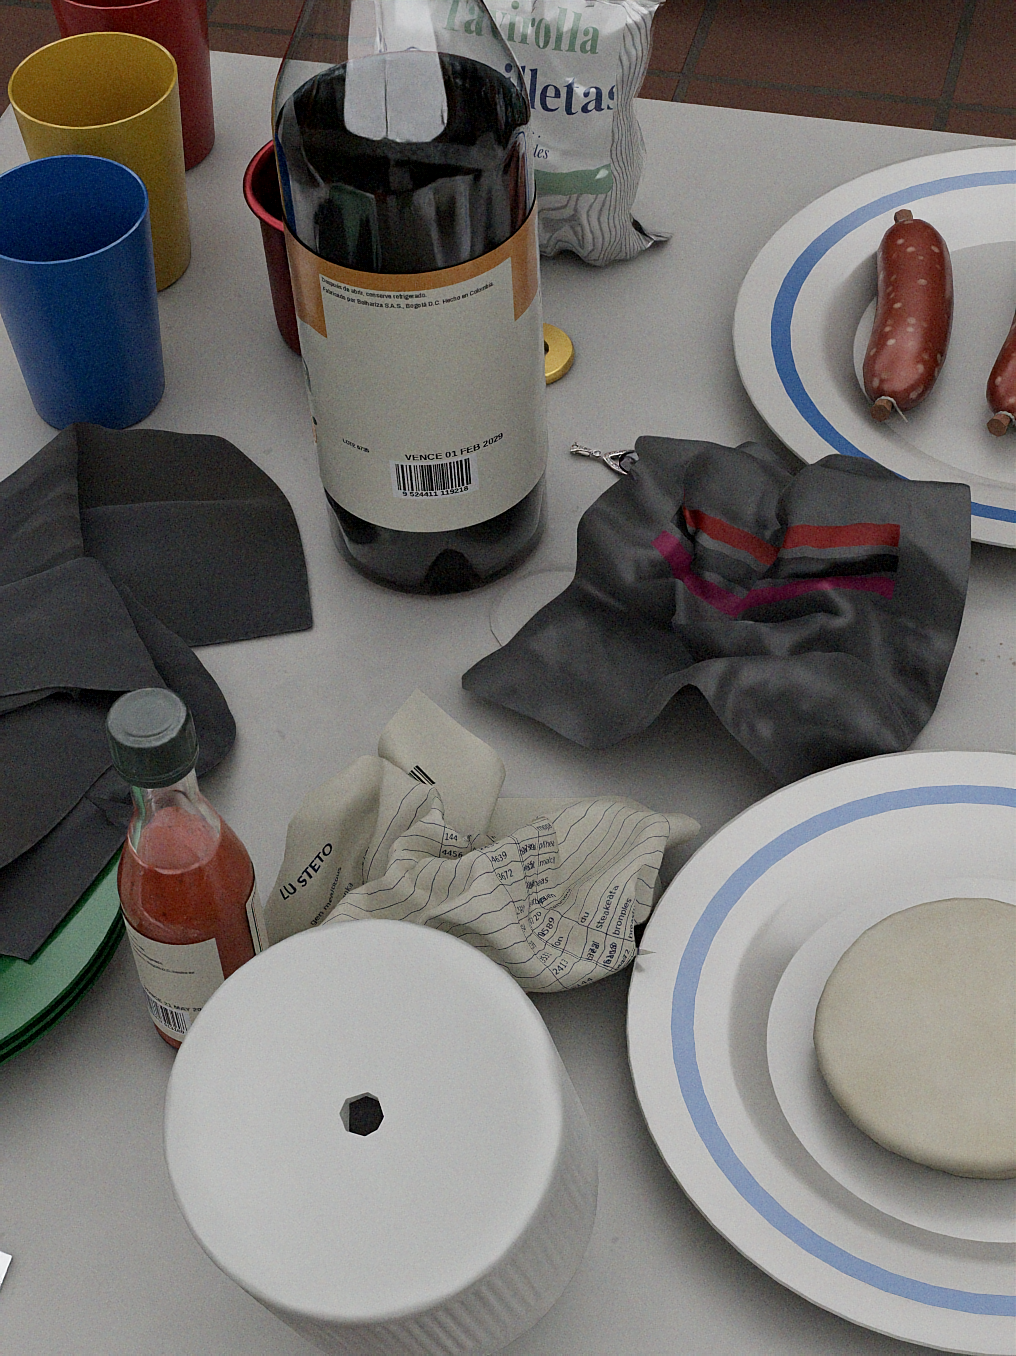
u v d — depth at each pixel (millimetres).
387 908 824
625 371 1072
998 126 2397
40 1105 829
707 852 865
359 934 658
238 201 1169
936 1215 780
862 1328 760
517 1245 626
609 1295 772
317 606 983
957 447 1023
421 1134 637
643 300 1105
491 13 1045
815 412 1024
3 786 884
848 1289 749
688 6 2565
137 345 1033
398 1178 633
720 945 842
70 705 911
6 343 1105
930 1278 753
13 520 993
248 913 795
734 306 1068
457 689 949
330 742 934
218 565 989
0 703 899
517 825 900
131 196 1028
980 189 1123
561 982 813
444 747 878
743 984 834
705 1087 803
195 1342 767
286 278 1052
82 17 1113
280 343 1096
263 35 2564
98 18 1110
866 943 826
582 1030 840
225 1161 640
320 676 957
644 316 1097
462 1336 670
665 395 1061
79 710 908
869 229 1107
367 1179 634
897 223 1083
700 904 851
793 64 2485
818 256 1094
